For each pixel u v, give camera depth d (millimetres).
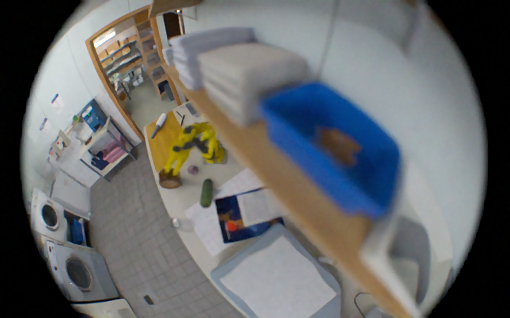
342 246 135
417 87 88
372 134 184
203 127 473
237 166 700
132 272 801
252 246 434
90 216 1013
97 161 1139
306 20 177
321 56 222
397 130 168
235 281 355
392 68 114
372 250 102
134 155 1727
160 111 2326
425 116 96
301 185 186
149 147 757
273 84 206
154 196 1404
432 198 99
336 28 148
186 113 936
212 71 211
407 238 110
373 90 176
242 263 396
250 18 267
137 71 2845
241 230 531
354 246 133
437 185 95
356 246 132
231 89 184
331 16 133
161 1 144
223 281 352
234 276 366
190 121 884
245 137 231
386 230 94
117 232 1043
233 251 481
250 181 657
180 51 225
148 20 1006
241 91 179
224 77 193
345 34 144
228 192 623
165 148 754
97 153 1158
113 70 2074
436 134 83
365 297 276
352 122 210
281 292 330
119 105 1199
